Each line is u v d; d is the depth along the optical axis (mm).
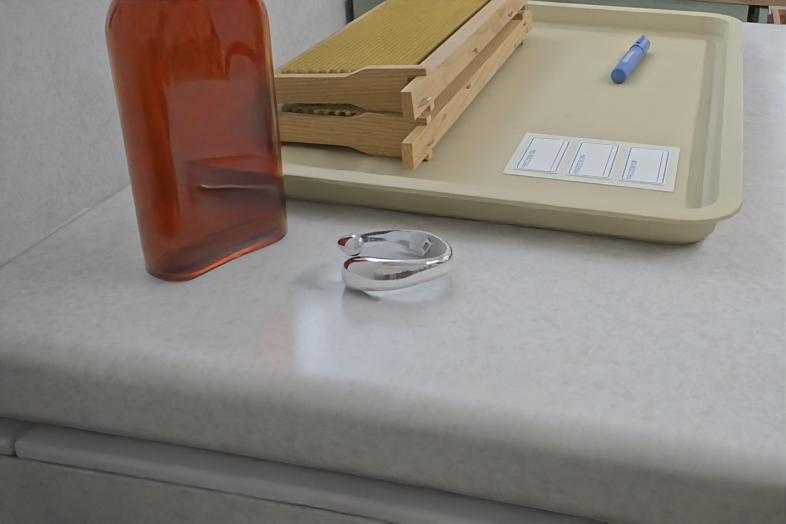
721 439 430
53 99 768
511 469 446
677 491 428
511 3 948
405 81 699
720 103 823
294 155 722
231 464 501
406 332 504
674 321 520
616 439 432
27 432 525
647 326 515
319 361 478
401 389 459
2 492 535
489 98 859
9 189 731
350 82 709
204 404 474
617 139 768
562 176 693
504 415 444
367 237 578
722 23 1051
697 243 608
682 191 674
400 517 475
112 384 483
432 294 541
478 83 842
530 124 797
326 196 643
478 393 456
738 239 614
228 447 485
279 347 489
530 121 804
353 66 726
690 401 454
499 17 901
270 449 477
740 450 425
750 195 680
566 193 666
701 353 492
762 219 643
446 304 531
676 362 484
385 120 709
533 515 471
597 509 444
